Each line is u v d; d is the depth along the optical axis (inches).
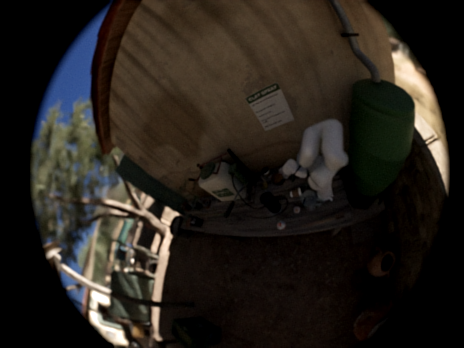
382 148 11.22
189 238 93.76
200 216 70.22
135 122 36.36
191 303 47.66
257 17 10.79
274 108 28.44
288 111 28.23
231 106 30.34
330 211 25.44
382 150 11.38
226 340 22.22
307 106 25.99
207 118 34.26
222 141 40.97
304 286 32.36
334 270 29.08
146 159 56.95
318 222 25.87
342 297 17.90
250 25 12.70
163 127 38.14
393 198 17.19
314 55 15.04
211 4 7.90
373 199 23.41
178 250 92.21
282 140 36.68
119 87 22.34
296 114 28.70
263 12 9.47
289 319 23.39
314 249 41.11
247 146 41.19
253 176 48.98
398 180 14.41
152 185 79.10
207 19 11.40
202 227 63.45
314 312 20.34
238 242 67.05
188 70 22.33
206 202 67.20
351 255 27.85
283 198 37.17
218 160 49.21
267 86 24.10
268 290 39.57
